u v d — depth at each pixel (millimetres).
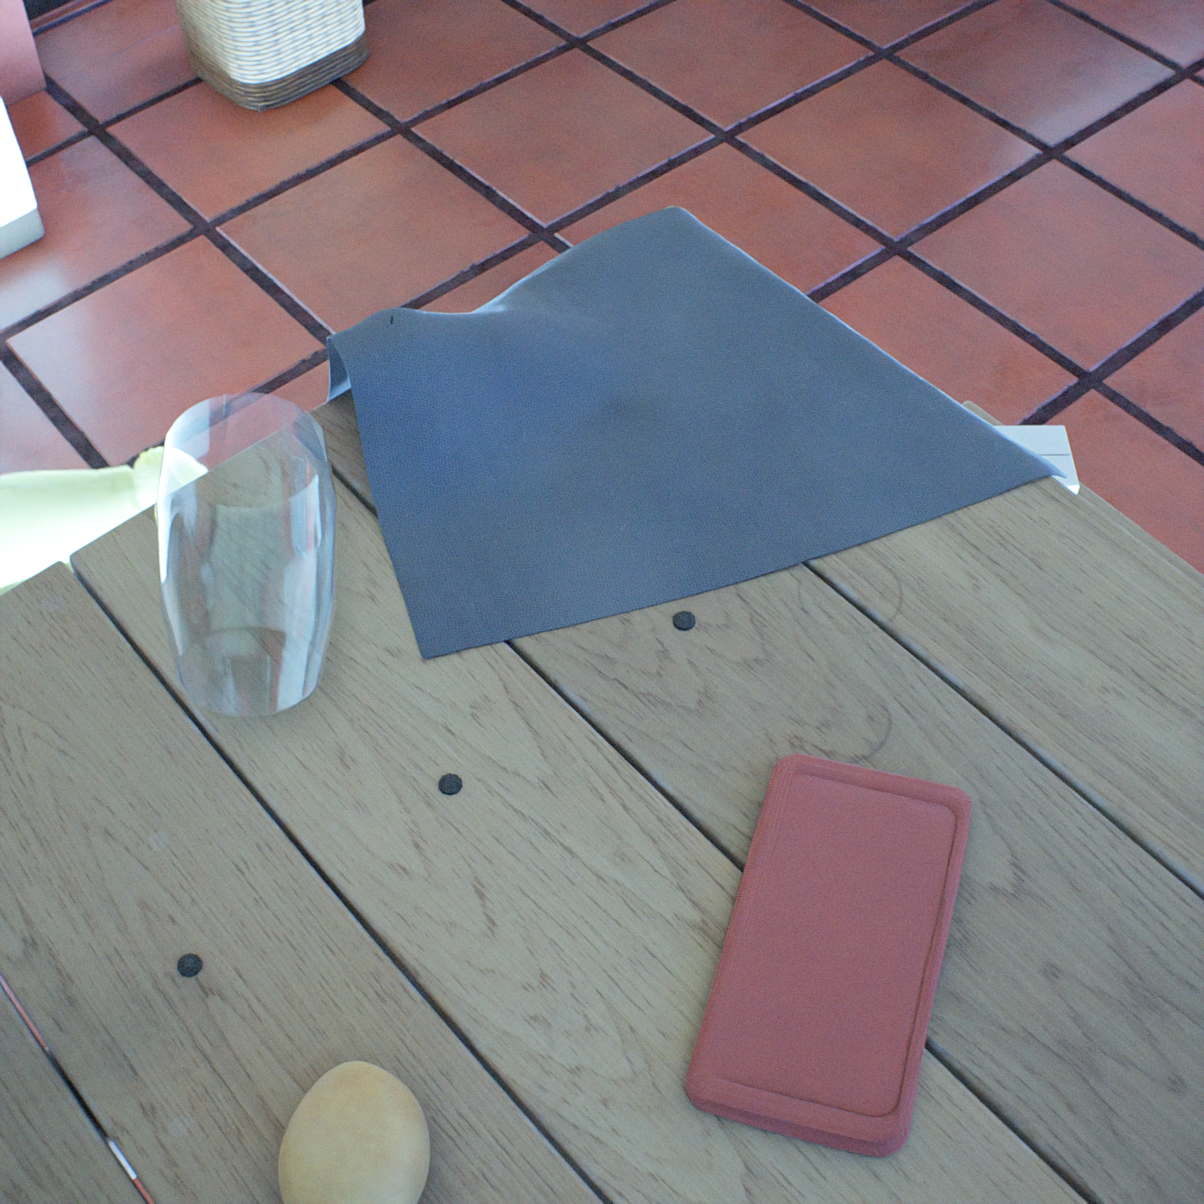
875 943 836
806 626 978
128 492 1979
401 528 1031
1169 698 938
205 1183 775
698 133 2539
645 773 923
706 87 2617
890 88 2608
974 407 1521
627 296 1161
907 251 2356
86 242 2422
